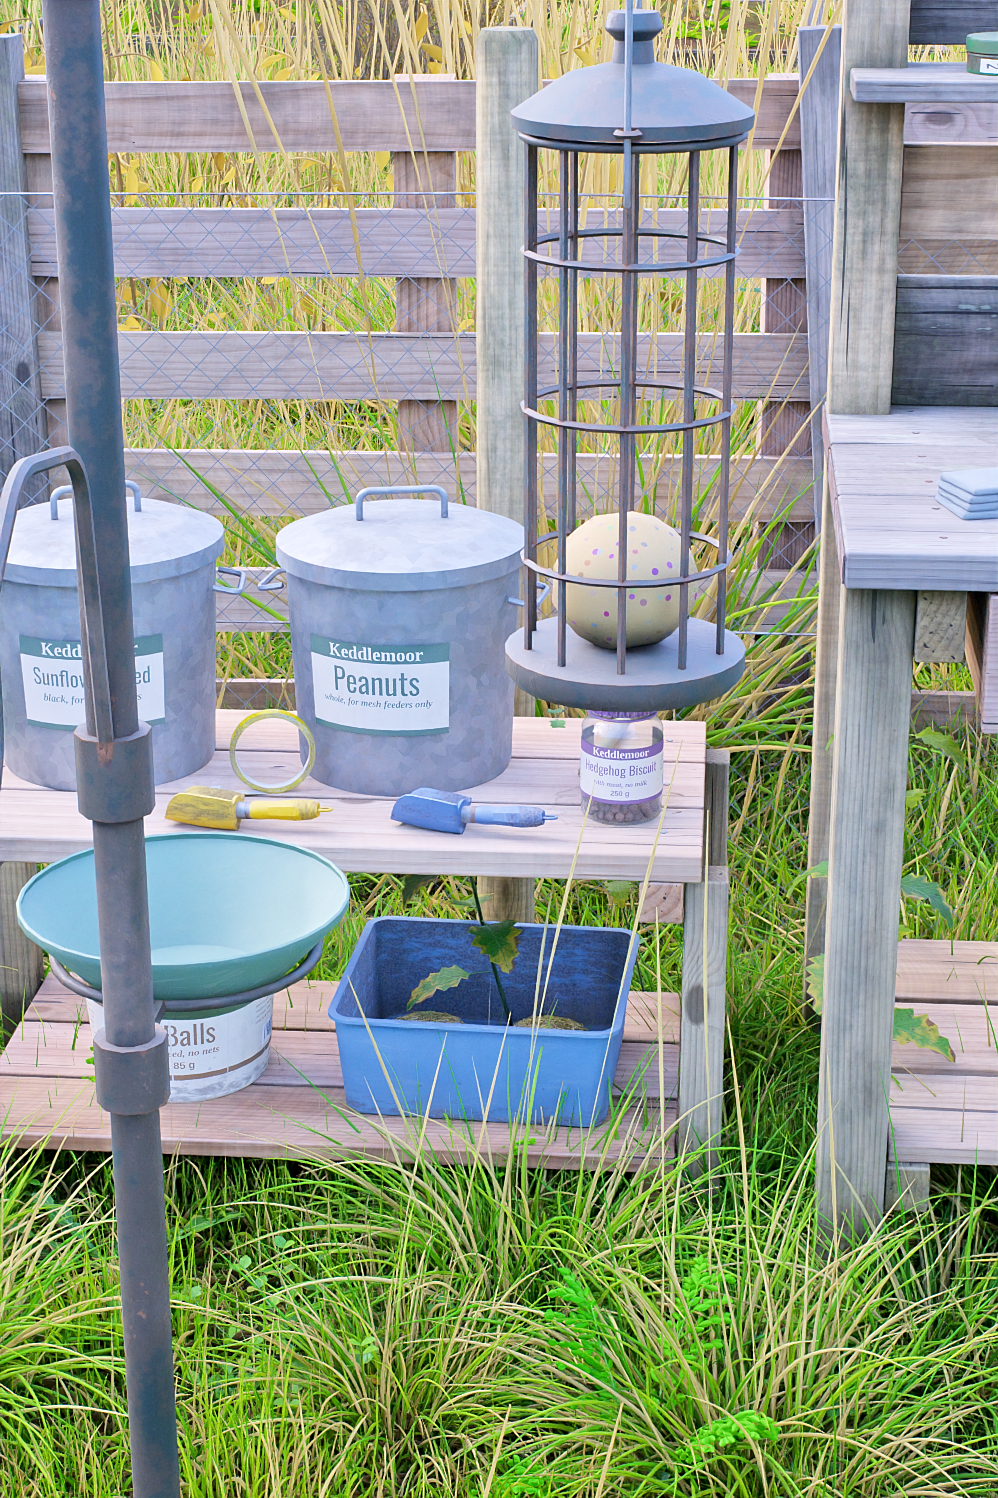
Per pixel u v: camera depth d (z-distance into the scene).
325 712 2.777
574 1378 2.481
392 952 3.040
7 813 2.745
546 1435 2.470
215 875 1.313
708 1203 2.717
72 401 1.034
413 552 2.703
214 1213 2.873
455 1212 2.707
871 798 2.472
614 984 3.013
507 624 2.783
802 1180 2.546
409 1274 2.661
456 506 2.851
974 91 2.613
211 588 2.818
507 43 2.857
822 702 2.964
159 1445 1.201
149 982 1.127
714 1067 2.721
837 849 2.493
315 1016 3.066
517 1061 2.785
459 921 3.023
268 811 2.683
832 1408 2.412
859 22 2.705
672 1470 2.300
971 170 2.791
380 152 6.071
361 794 2.792
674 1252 2.538
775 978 3.209
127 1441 2.444
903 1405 2.501
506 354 2.973
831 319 2.834
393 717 2.746
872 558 2.355
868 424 2.804
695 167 0.958
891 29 2.705
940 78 2.628
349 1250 2.650
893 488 2.557
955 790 3.874
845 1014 2.552
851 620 2.413
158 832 2.695
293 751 2.921
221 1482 2.308
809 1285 2.549
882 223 2.774
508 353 2.973
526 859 2.649
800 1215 2.775
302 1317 2.595
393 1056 2.804
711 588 3.929
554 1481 2.356
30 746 2.805
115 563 1.057
